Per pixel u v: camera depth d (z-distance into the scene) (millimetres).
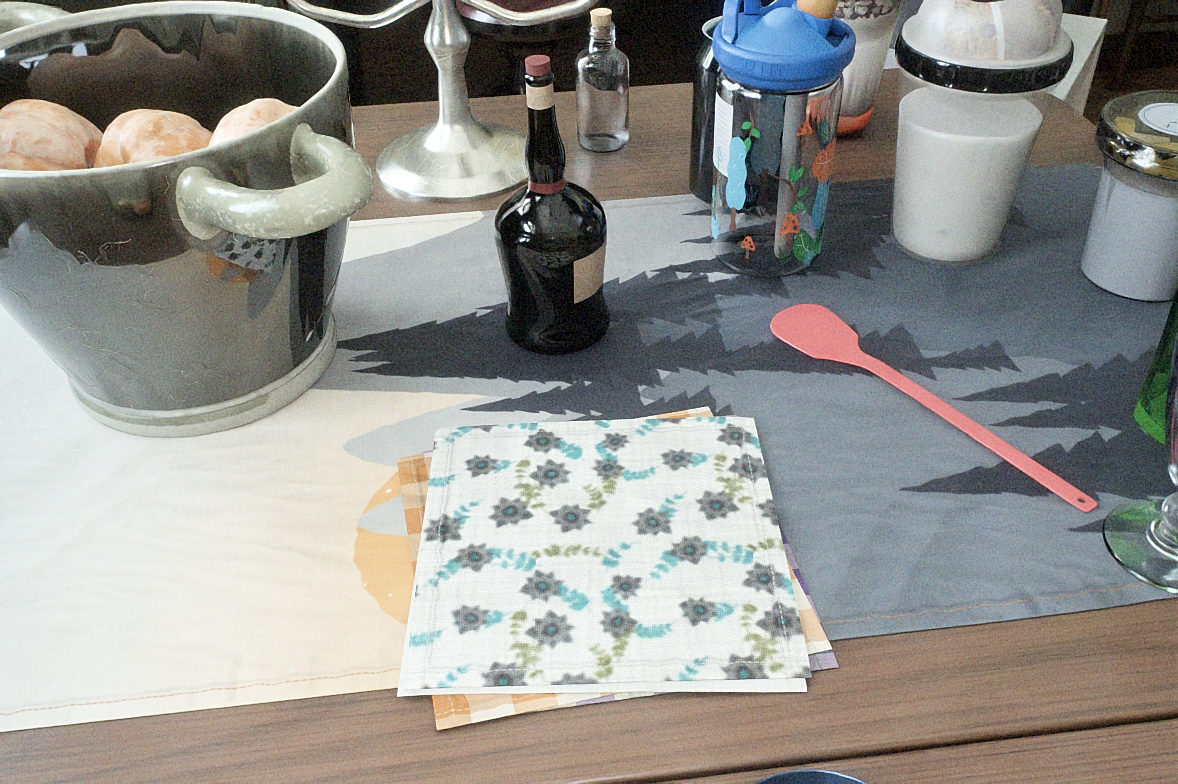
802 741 437
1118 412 589
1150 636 474
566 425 584
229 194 458
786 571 500
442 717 447
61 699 460
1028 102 684
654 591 492
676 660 463
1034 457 563
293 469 568
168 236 488
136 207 475
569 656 465
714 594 490
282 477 563
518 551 513
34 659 476
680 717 447
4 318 683
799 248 682
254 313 543
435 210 779
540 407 603
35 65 604
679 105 907
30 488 561
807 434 580
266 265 527
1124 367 619
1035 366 622
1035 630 477
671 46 2250
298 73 621
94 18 613
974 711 446
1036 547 514
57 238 480
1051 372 617
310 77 614
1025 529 523
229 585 507
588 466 558
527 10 1890
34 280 499
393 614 491
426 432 589
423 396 613
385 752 437
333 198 452
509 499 540
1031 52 622
